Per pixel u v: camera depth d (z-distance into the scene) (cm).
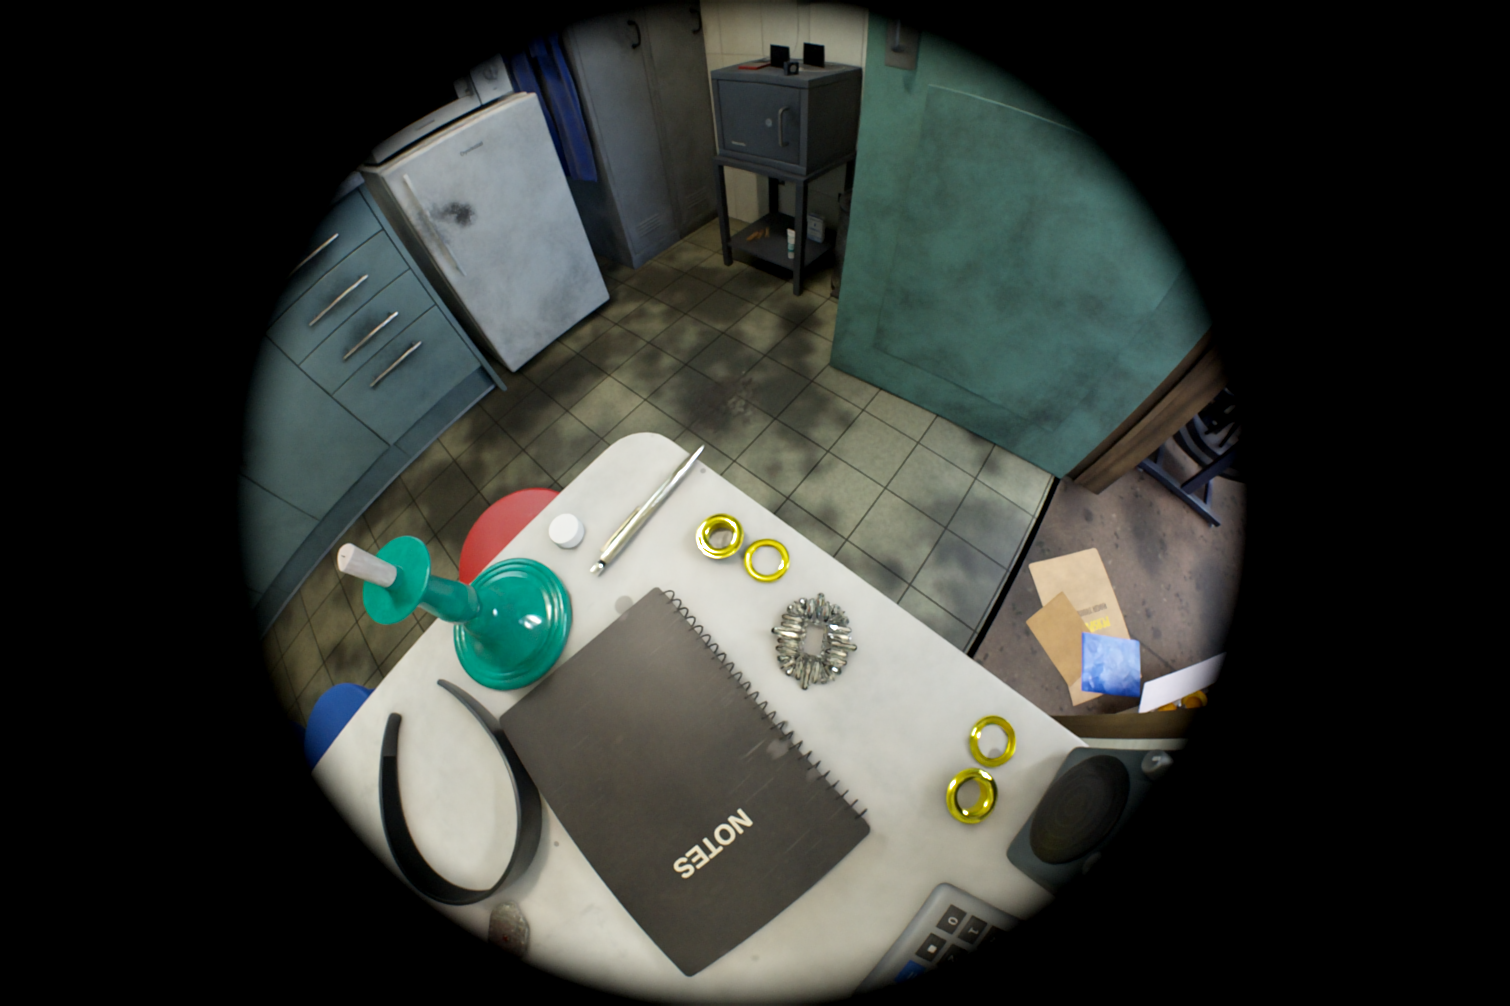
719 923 18.7
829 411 126.9
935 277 87.6
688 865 20.5
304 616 107.1
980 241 74.3
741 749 23.5
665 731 24.2
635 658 26.4
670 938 18.3
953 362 103.4
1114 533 101.1
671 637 26.9
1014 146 55.1
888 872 20.2
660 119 129.7
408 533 118.6
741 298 155.2
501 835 22.2
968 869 19.6
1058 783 19.6
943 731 23.8
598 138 118.4
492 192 96.7
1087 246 60.5
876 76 58.3
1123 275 59.5
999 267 76.1
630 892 19.8
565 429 131.8
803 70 92.5
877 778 23.0
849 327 116.3
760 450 122.1
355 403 99.7
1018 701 24.0
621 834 21.4
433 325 107.8
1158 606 90.0
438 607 20.8
